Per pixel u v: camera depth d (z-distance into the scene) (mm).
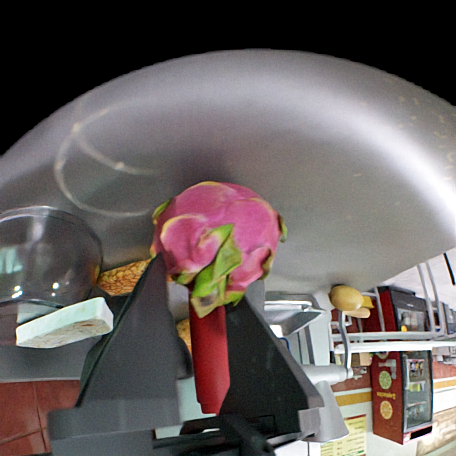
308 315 404
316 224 141
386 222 122
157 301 55
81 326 112
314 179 85
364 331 2777
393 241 151
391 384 2421
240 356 120
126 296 226
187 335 401
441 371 3209
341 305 293
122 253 138
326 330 486
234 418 83
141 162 52
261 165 73
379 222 125
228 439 79
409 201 86
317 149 58
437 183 55
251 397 121
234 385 126
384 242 157
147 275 59
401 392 2267
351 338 1125
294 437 107
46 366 217
